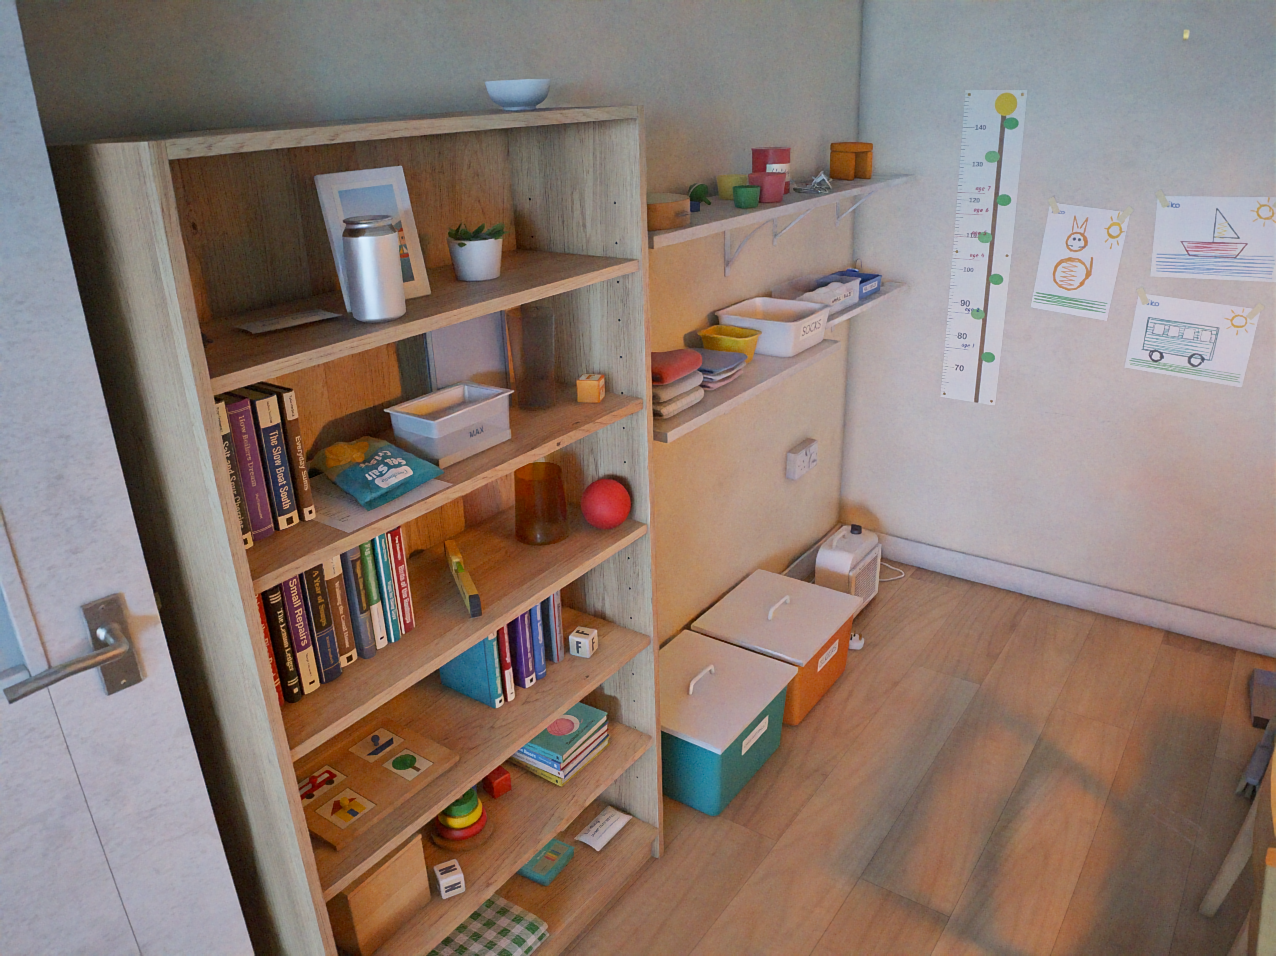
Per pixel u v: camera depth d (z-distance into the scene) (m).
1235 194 2.287
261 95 1.248
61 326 0.906
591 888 1.818
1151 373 2.543
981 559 3.011
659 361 1.827
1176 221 2.385
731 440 2.529
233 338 1.118
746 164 2.312
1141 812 2.056
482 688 1.594
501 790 1.726
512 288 1.333
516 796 1.729
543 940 1.693
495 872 1.558
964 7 2.514
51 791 1.004
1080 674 2.553
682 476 2.357
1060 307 2.629
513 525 1.711
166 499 1.061
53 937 1.041
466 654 1.588
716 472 2.496
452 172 1.511
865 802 2.134
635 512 1.707
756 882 1.929
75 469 0.948
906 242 2.830
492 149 1.571
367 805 1.363
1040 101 2.483
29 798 0.988
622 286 1.558
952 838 2.017
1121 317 2.543
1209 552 2.601
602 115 1.366
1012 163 2.577
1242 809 2.043
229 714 1.155
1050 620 2.816
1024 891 1.870
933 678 2.568
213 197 1.191
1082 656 2.633
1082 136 2.451
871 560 2.871
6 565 0.917
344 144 1.335
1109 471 2.696
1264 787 0.954
